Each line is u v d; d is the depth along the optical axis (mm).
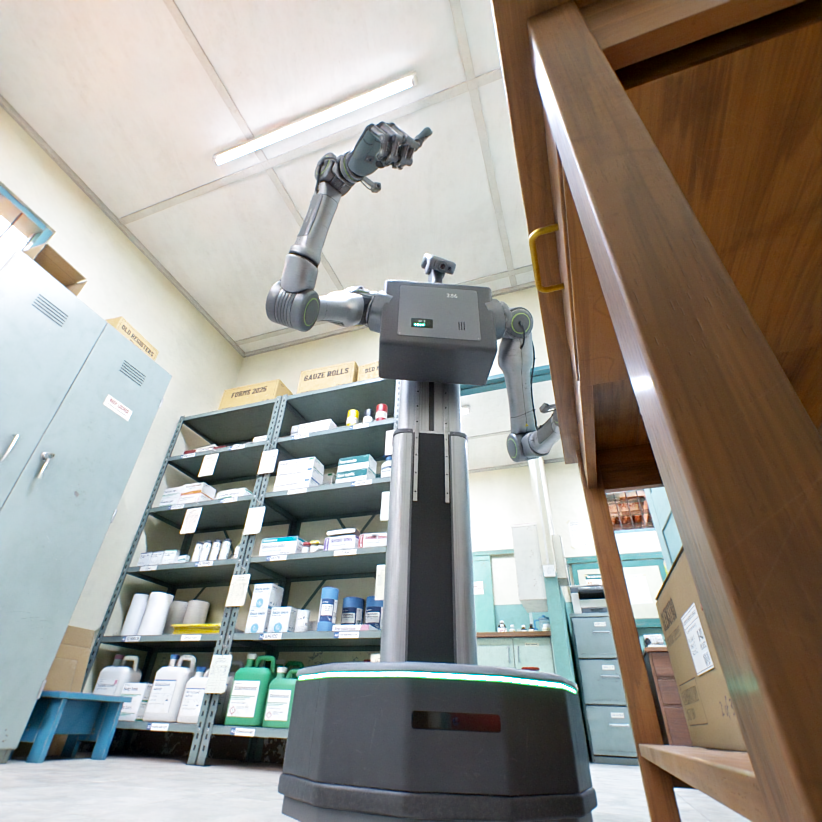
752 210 488
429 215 2898
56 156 2662
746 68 386
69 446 2013
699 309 203
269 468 2624
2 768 1516
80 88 2384
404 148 931
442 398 1509
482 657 4039
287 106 2416
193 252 3199
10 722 1648
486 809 651
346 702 764
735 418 172
